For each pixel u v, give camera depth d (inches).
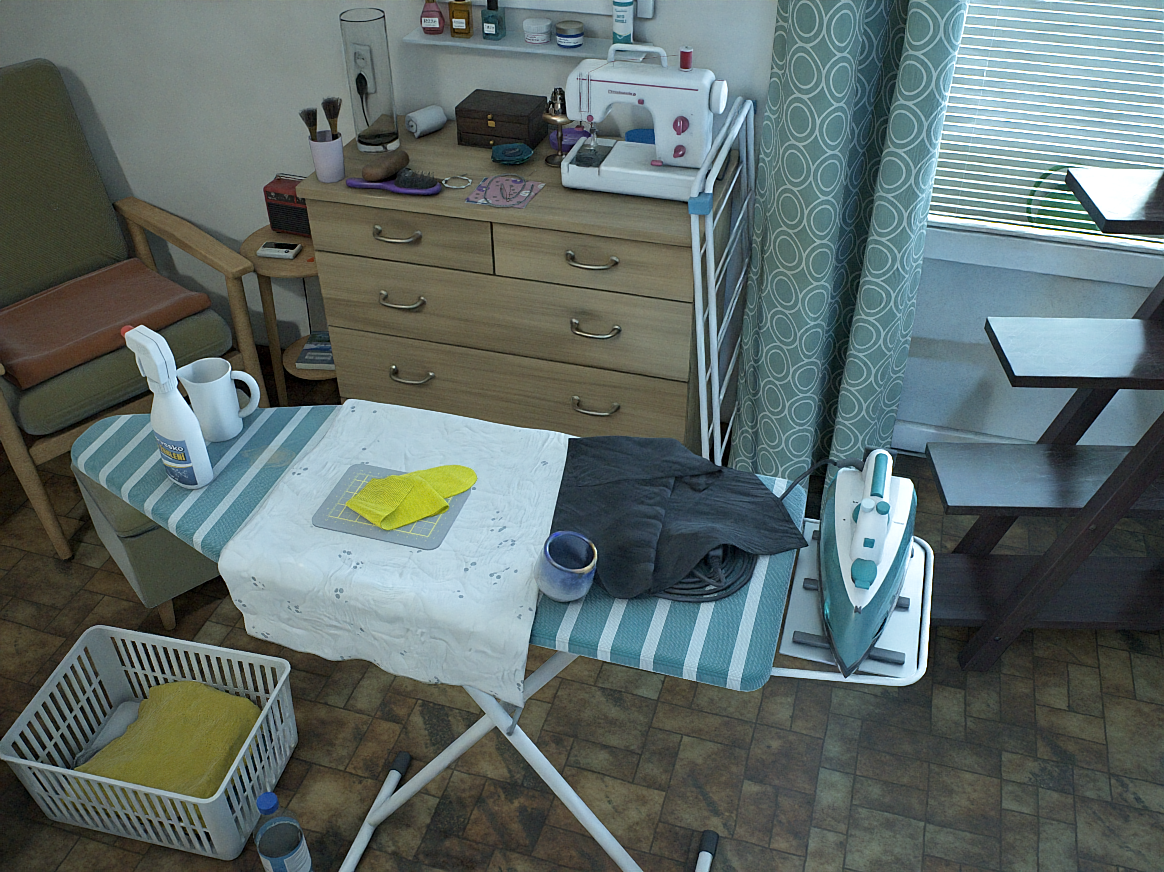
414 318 96.98
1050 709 88.25
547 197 89.40
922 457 114.75
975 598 92.03
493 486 56.83
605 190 89.16
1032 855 77.82
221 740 81.40
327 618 52.10
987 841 78.81
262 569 52.00
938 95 74.98
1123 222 67.70
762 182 87.08
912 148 76.95
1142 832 79.09
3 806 81.89
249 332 108.68
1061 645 93.71
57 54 113.13
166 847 79.13
